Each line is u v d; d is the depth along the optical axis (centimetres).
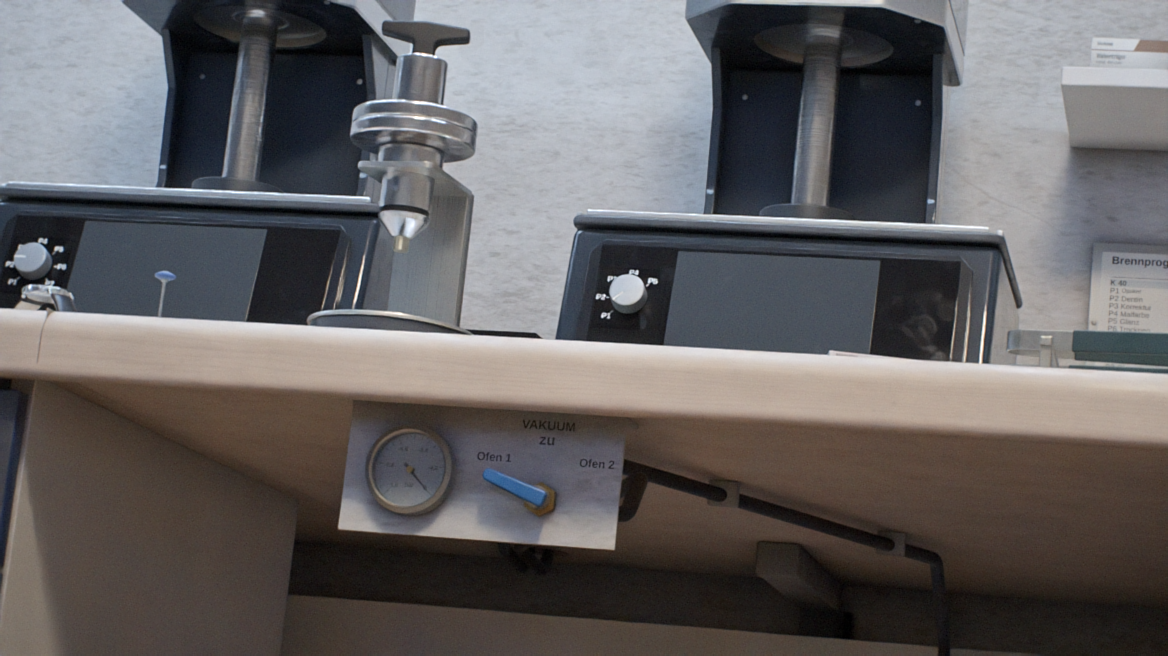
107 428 208.5
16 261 248.3
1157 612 267.7
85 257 249.1
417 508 186.7
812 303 233.5
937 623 246.2
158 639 220.9
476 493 187.3
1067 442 174.0
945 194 281.5
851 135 260.1
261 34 265.4
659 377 180.2
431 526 187.6
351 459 189.9
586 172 290.8
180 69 274.5
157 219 249.8
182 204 250.6
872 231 235.9
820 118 251.6
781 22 249.0
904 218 257.2
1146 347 182.3
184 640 226.4
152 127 303.4
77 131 305.3
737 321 234.1
